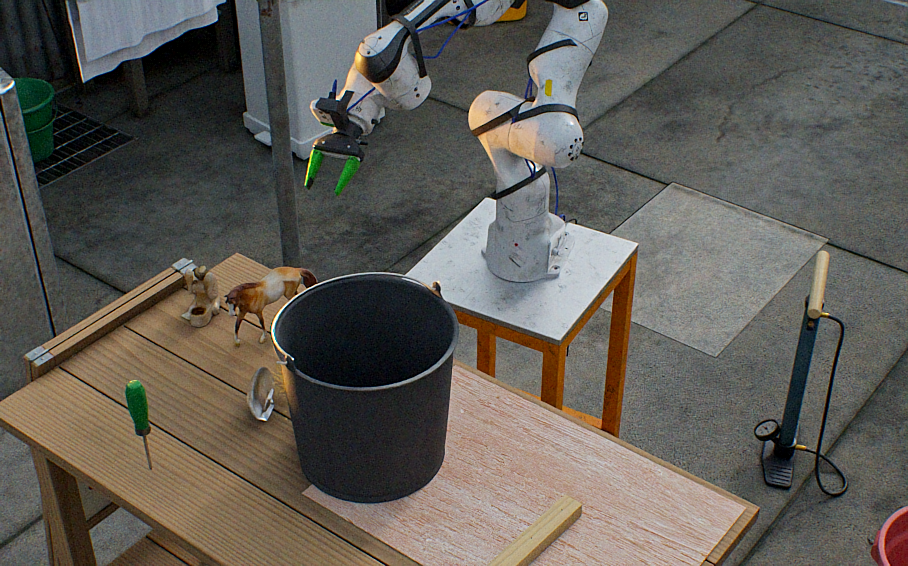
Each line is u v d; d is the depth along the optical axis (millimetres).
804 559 3016
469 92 4882
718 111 4759
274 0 2964
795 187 4334
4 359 3358
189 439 2244
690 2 5538
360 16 4383
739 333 3704
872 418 3408
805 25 5352
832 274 3931
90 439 2245
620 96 4854
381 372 2275
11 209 3183
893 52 5149
